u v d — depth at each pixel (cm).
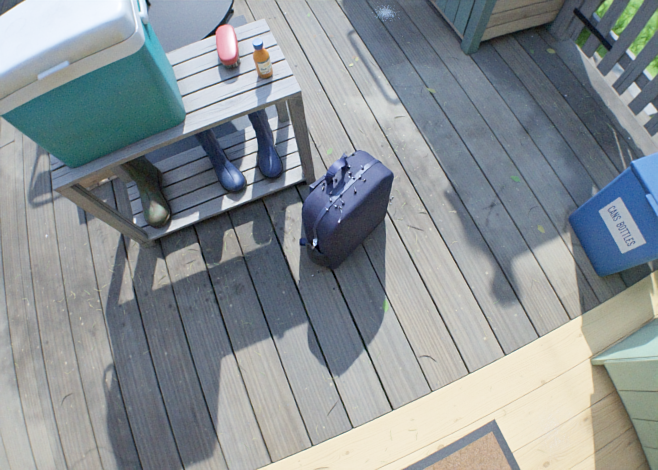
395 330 124.5
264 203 151.3
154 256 136.1
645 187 95.2
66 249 138.2
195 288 131.5
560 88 157.2
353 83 160.1
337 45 168.2
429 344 122.7
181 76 98.7
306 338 124.6
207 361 122.9
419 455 111.3
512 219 137.3
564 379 116.9
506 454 109.8
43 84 65.0
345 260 133.3
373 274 131.3
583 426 111.5
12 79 60.6
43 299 131.5
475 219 137.1
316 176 145.2
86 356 124.1
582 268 129.5
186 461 112.3
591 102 154.5
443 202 139.8
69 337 126.5
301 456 112.3
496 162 145.0
